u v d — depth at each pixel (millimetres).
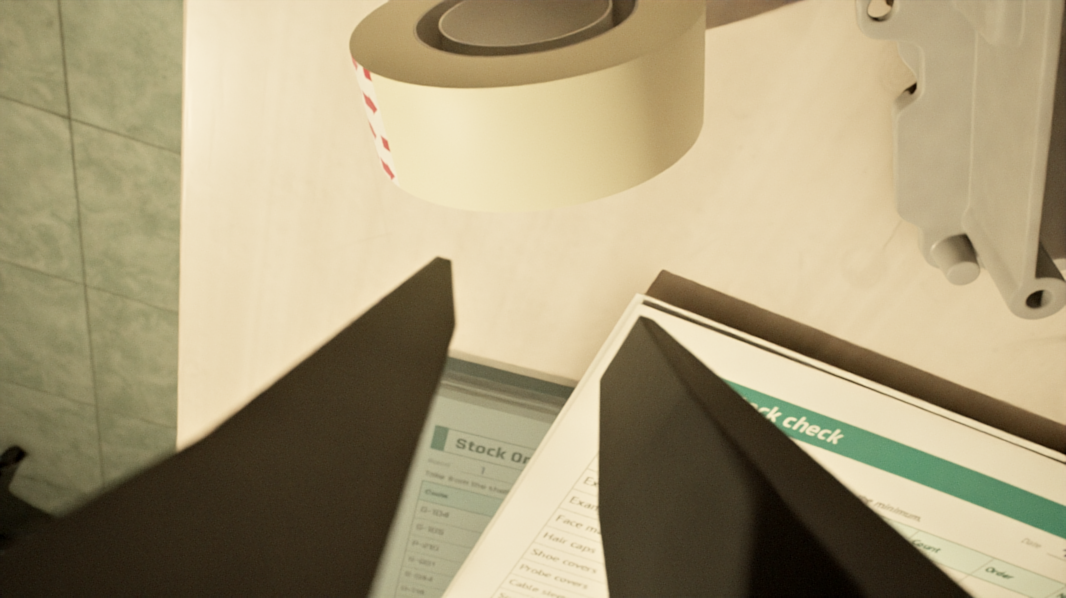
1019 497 208
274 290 201
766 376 190
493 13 132
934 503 214
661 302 181
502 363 209
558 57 105
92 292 1605
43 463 2025
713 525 56
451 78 103
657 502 64
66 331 1690
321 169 176
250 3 153
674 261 181
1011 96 123
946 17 132
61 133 1364
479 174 108
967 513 215
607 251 181
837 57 147
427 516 251
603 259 183
